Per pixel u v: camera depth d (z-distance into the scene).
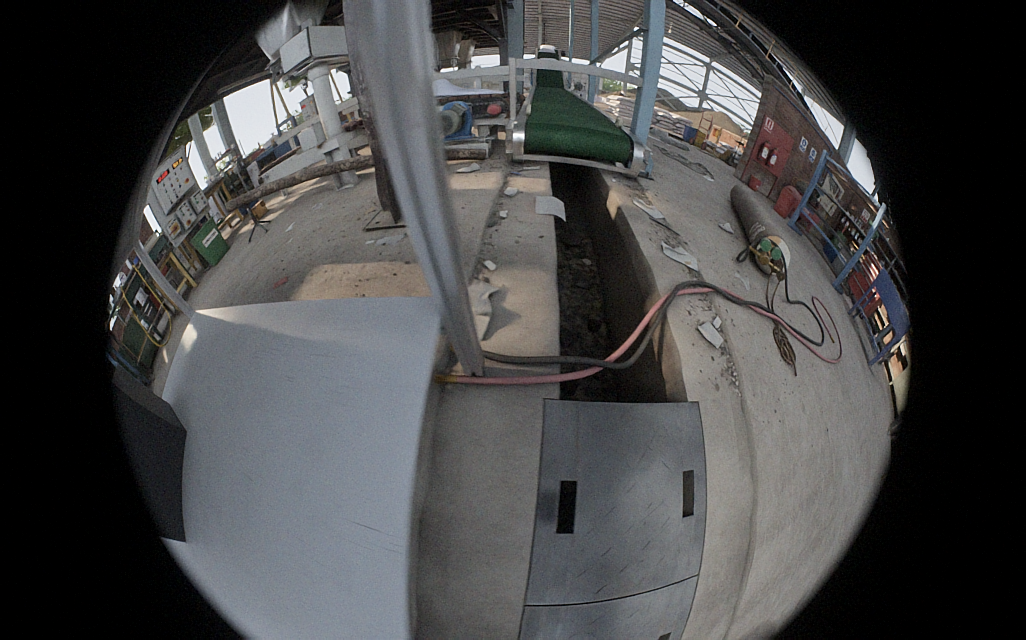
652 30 0.360
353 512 0.174
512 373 0.518
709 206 1.135
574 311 1.161
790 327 0.562
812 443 0.300
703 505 0.322
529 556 0.311
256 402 0.229
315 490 0.180
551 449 0.427
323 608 0.086
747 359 0.510
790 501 0.231
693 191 1.261
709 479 0.352
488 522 0.351
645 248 0.774
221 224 1.264
